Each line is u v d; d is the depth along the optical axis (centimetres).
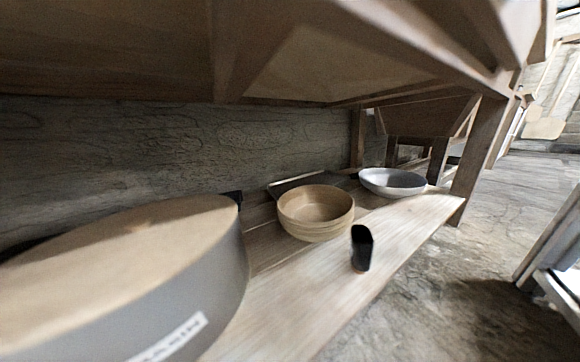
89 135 44.2
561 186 100.2
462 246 55.2
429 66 16.2
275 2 7.2
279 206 41.5
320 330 22.9
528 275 37.4
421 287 42.0
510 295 39.3
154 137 51.9
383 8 8.9
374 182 74.0
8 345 10.3
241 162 70.0
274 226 47.4
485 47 20.2
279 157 80.2
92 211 48.6
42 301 12.9
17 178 39.4
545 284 33.3
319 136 90.9
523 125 206.5
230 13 10.5
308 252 37.1
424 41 12.2
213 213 25.5
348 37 10.3
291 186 71.7
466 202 60.0
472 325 33.9
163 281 14.6
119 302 12.7
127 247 18.4
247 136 67.9
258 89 37.6
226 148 65.4
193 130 57.3
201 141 59.7
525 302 37.7
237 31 12.4
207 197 31.7
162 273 15.1
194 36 25.8
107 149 46.7
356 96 51.9
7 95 33.2
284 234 43.7
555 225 33.5
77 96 36.4
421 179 62.2
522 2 15.9
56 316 11.8
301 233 34.8
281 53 19.7
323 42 17.5
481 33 15.8
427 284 42.7
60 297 13.2
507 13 14.2
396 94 42.4
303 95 46.9
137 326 14.2
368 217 50.2
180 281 16.1
